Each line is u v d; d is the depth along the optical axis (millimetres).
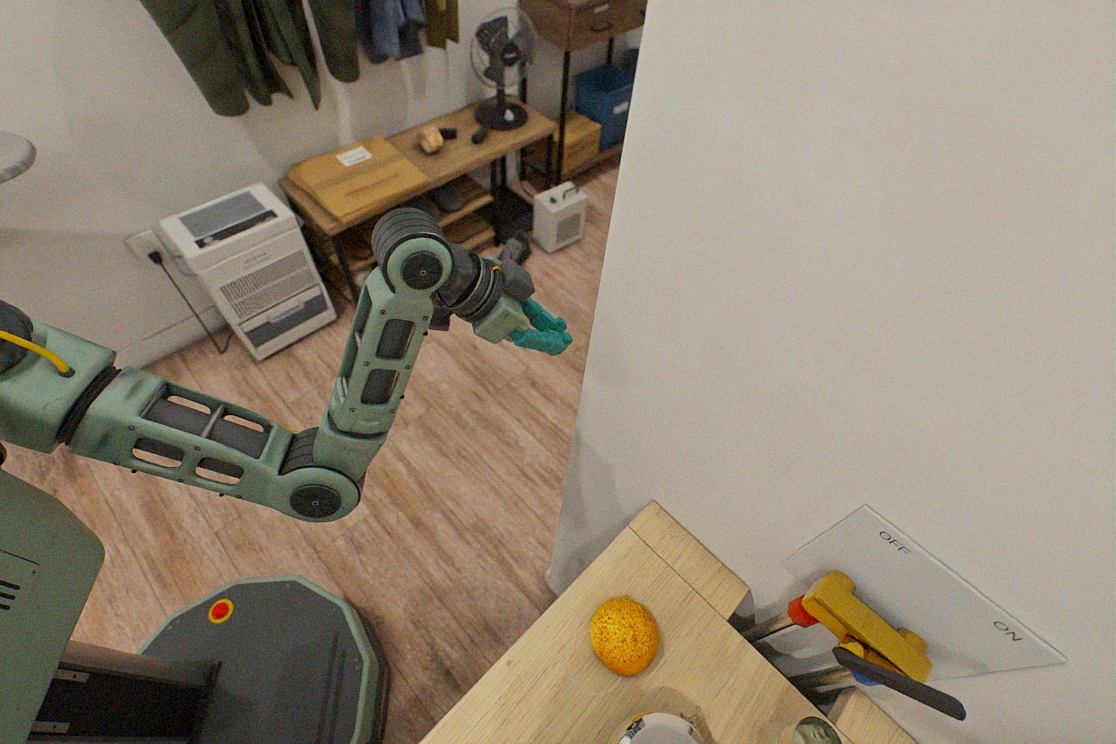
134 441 509
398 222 466
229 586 1164
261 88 1420
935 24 224
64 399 471
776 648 658
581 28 1883
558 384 1873
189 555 1439
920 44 231
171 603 1366
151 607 1358
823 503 444
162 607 1359
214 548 1454
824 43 257
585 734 520
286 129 1656
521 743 512
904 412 339
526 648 562
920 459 349
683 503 626
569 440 1742
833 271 321
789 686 558
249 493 571
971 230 256
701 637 581
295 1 1371
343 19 1400
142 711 868
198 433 542
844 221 299
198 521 1495
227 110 1388
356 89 1739
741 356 420
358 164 1743
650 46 327
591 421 685
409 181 1708
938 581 391
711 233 374
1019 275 251
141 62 1310
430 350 1920
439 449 1687
